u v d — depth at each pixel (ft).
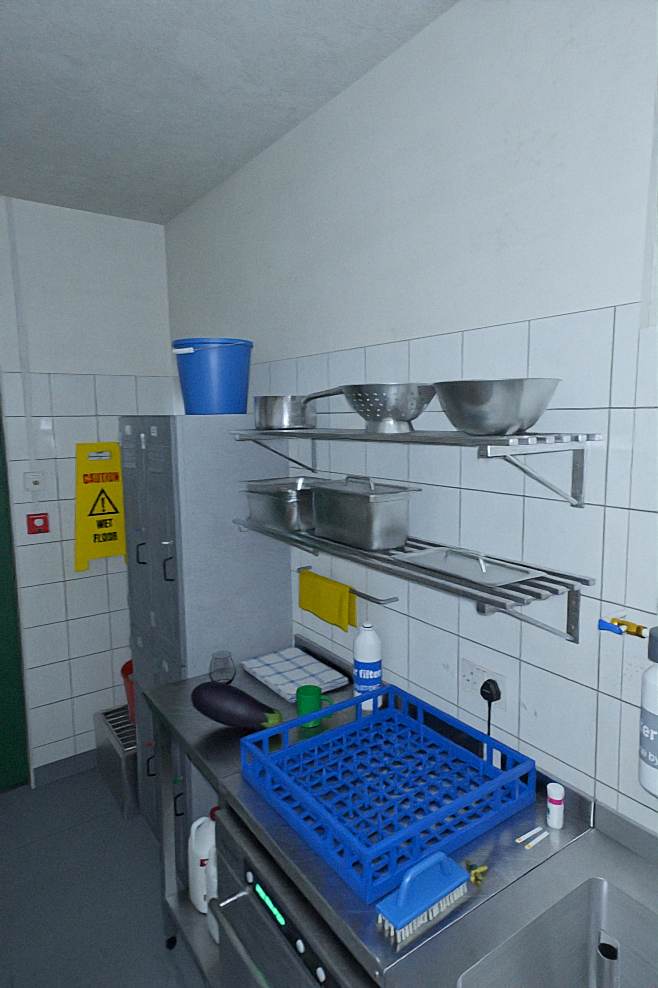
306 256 6.836
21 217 9.030
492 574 4.279
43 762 9.957
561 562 4.465
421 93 5.218
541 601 4.638
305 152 6.680
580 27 4.041
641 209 3.803
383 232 5.751
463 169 4.911
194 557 6.938
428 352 5.391
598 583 4.240
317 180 6.543
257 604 7.474
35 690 9.772
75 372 9.636
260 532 6.712
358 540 5.144
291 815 4.401
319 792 4.748
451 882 3.747
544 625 4.195
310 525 6.020
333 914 3.697
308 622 7.480
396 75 5.445
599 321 4.073
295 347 7.189
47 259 9.269
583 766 4.474
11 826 9.022
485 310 4.841
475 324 4.935
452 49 4.911
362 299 6.089
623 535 4.061
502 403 3.848
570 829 4.375
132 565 8.268
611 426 4.064
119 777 9.156
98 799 9.572
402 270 5.582
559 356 4.335
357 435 4.721
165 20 5.002
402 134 5.441
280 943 4.114
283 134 6.969
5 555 9.558
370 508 4.988
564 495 4.183
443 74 5.006
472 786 4.864
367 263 5.979
